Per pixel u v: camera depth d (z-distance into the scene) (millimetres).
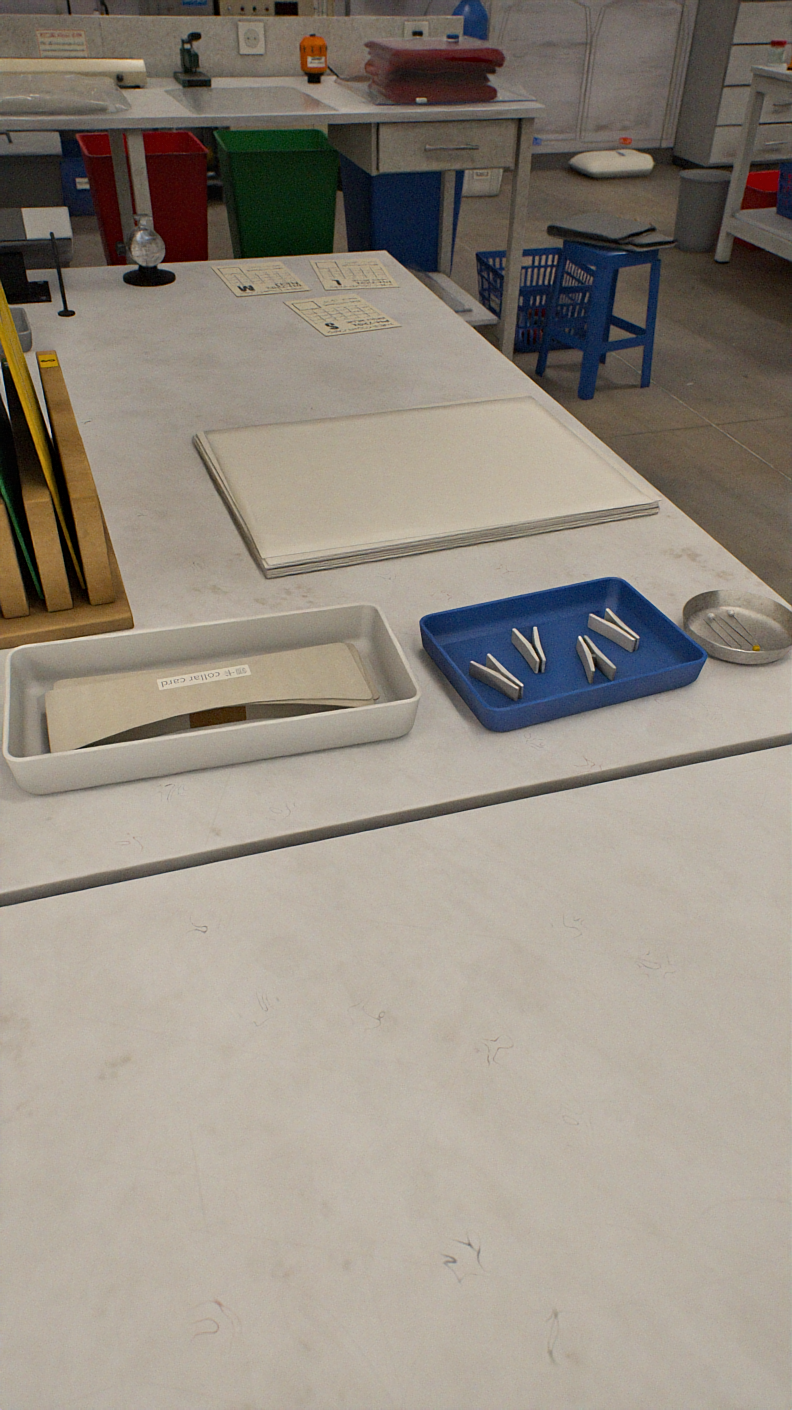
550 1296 397
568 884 564
